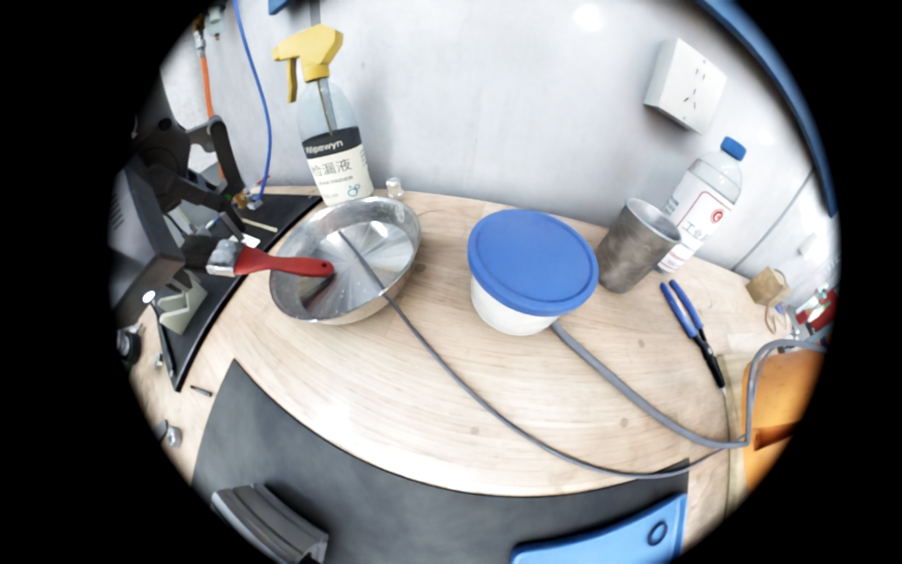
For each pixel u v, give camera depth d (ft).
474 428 0.295
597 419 0.292
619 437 0.249
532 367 0.393
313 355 0.349
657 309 0.502
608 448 0.236
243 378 0.231
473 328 0.458
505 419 0.302
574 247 0.411
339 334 0.402
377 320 0.446
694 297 0.537
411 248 0.581
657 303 0.520
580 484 0.187
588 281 0.341
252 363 0.275
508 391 0.353
